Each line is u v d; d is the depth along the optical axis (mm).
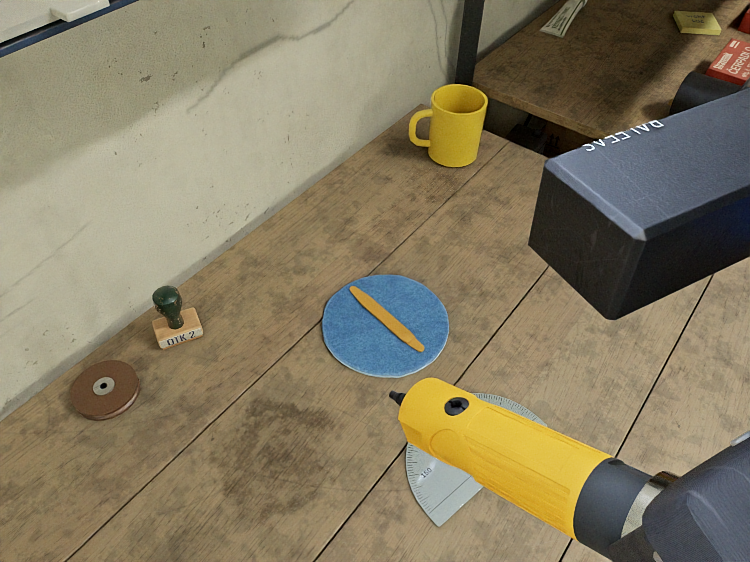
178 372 670
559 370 679
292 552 545
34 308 624
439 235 821
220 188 766
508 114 1471
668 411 646
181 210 728
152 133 640
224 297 743
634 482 245
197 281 759
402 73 988
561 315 731
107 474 591
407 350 687
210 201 762
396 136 972
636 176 125
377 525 562
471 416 306
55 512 566
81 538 550
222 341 699
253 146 779
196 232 768
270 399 649
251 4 666
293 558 542
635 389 664
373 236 818
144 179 661
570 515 255
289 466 599
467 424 304
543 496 265
